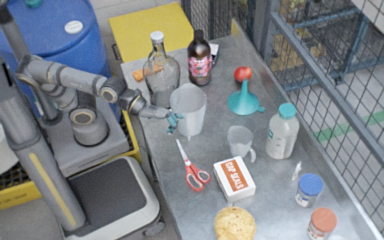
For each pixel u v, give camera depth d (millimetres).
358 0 1005
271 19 1441
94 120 1582
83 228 1944
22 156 1435
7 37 1381
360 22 2385
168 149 1428
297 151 1410
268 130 1335
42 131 1602
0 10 1302
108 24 2500
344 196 1232
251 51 1613
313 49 2642
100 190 2074
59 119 1736
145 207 2011
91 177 2121
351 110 1143
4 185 2219
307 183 1222
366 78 2835
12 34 1373
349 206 1221
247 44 1633
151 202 2042
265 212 1275
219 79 1626
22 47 1428
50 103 1669
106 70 2129
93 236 1936
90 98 1553
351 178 2360
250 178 1291
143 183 2113
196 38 1457
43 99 1629
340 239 1216
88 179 2115
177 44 2226
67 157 1626
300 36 2716
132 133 2409
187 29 2300
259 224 1251
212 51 1696
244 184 1278
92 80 1243
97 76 1252
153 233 2158
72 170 1641
